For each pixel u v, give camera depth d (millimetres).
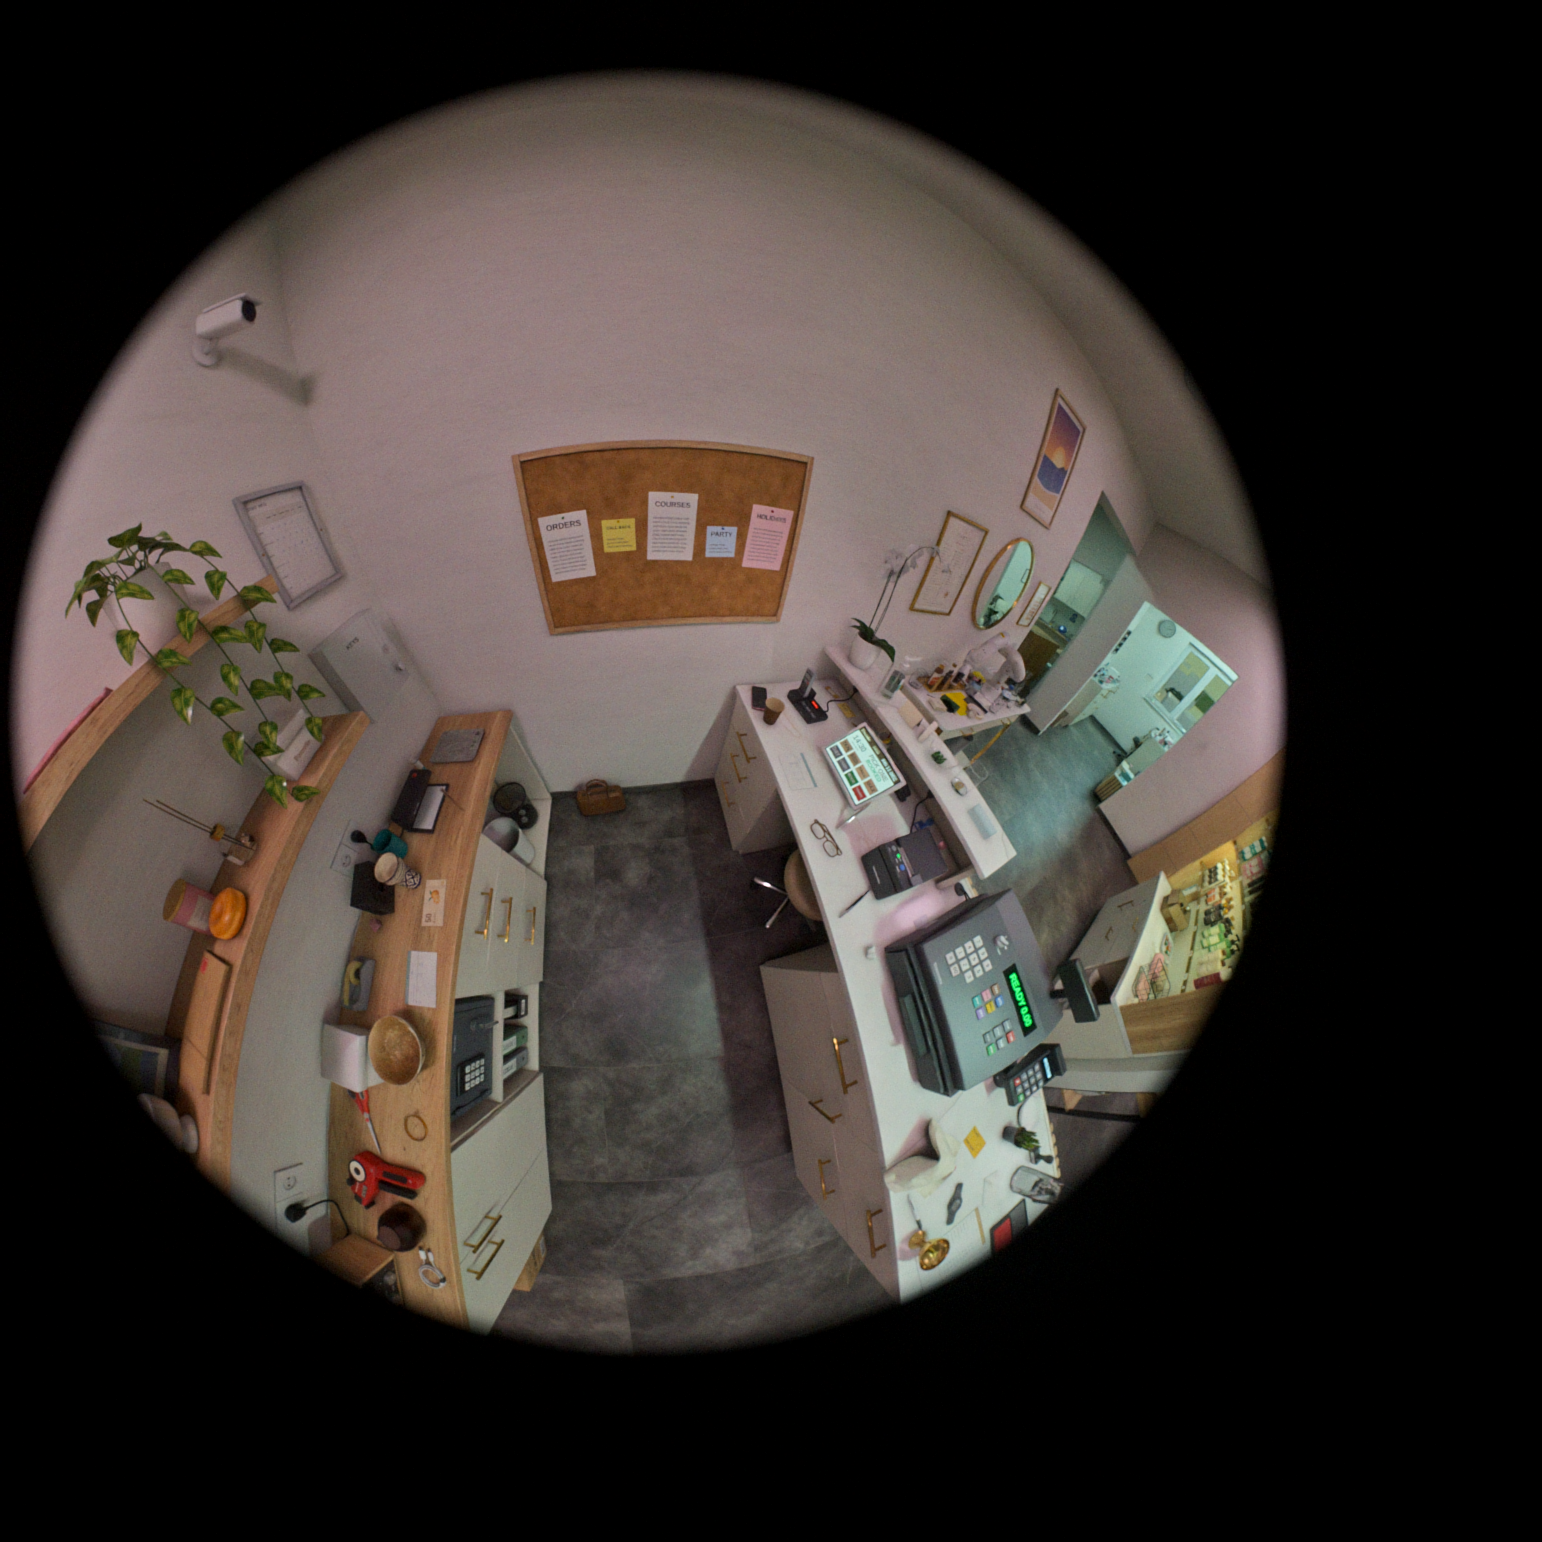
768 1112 573
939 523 725
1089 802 1146
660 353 431
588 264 239
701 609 989
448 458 546
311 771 398
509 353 384
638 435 590
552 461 606
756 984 1038
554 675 1154
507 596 888
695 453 624
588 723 1378
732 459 636
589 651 1090
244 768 311
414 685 1015
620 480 667
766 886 1325
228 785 264
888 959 456
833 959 686
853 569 898
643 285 293
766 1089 658
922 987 343
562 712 1309
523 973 867
